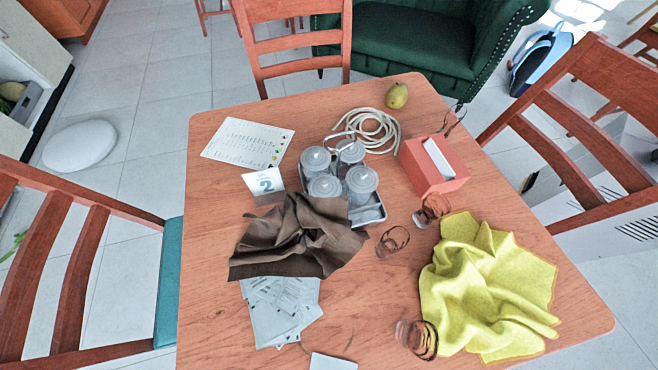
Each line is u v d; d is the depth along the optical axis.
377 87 0.695
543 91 0.656
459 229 0.463
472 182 0.519
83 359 0.470
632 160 0.524
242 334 0.382
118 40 2.313
